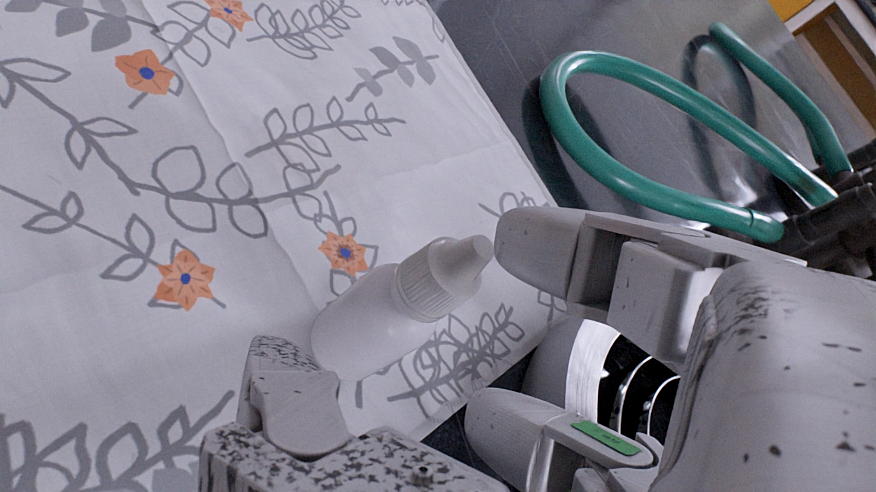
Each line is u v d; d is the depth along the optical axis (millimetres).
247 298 177
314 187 211
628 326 125
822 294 74
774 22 864
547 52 373
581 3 446
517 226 161
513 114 315
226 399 160
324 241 202
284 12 243
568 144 315
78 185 162
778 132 608
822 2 2006
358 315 156
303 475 71
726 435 56
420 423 192
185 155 186
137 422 145
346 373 173
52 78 172
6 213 148
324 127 227
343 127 233
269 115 214
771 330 66
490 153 284
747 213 340
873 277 408
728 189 451
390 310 153
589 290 148
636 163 376
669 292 113
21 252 146
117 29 192
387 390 190
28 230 150
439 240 146
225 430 78
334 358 170
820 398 54
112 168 170
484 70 318
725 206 329
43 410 135
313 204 207
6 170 153
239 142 200
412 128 258
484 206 263
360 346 160
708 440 58
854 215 344
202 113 197
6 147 156
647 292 120
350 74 250
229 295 174
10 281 142
